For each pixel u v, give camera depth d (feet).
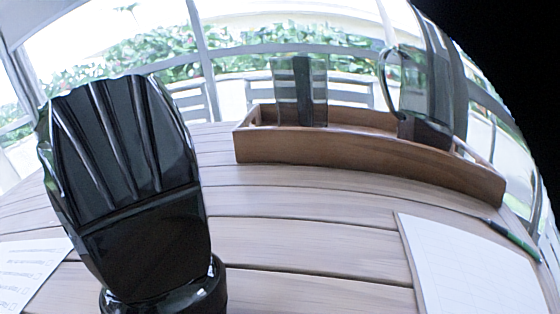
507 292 0.338
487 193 0.550
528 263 0.327
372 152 0.805
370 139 0.767
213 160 1.241
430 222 0.581
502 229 0.446
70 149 0.224
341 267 0.578
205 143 1.508
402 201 0.699
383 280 0.523
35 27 2.091
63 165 0.233
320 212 0.744
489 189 0.528
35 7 1.746
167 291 0.409
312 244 0.655
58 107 0.193
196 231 0.347
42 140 0.234
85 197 0.267
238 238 0.743
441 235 0.535
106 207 0.284
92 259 0.329
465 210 0.593
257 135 0.990
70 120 0.206
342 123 1.368
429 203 0.666
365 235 0.630
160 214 0.313
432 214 0.621
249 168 1.081
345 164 0.913
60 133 0.209
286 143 0.965
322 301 0.533
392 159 0.776
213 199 0.937
